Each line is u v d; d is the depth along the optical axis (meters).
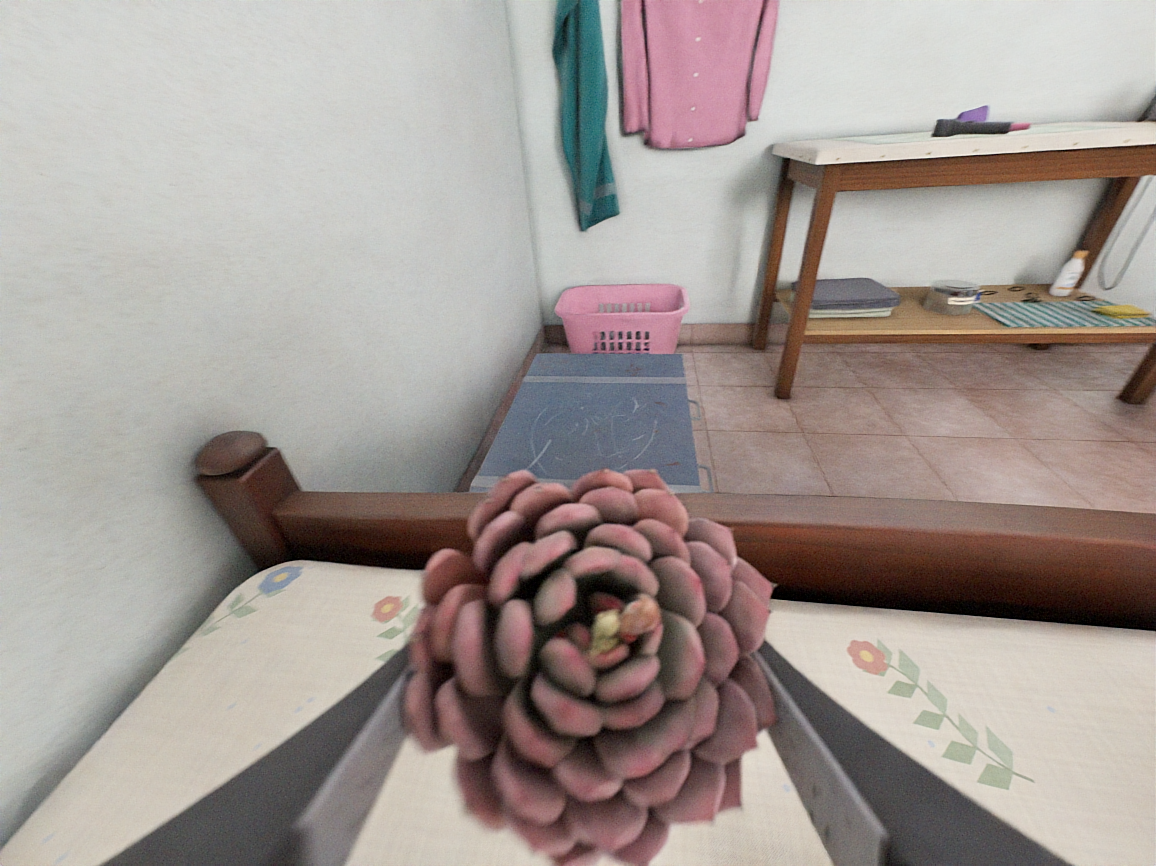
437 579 0.094
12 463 0.353
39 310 0.366
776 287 1.895
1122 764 0.289
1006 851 0.050
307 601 0.433
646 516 0.101
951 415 1.474
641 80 1.524
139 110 0.435
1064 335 1.383
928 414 1.487
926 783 0.060
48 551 0.375
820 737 0.069
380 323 0.837
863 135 1.572
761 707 0.081
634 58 1.494
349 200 0.743
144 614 0.449
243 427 0.555
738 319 1.993
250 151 0.557
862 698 0.331
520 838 0.071
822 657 0.356
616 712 0.076
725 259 1.863
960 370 1.713
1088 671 0.336
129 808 0.304
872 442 1.384
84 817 0.302
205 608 0.512
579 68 1.488
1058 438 1.341
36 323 0.365
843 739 0.068
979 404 1.516
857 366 1.794
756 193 1.716
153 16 0.445
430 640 0.089
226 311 0.530
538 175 1.792
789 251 1.811
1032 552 0.383
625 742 0.078
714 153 1.665
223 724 0.343
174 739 0.339
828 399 1.605
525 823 0.073
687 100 1.540
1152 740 0.298
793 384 1.709
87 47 0.394
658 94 1.534
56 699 0.382
